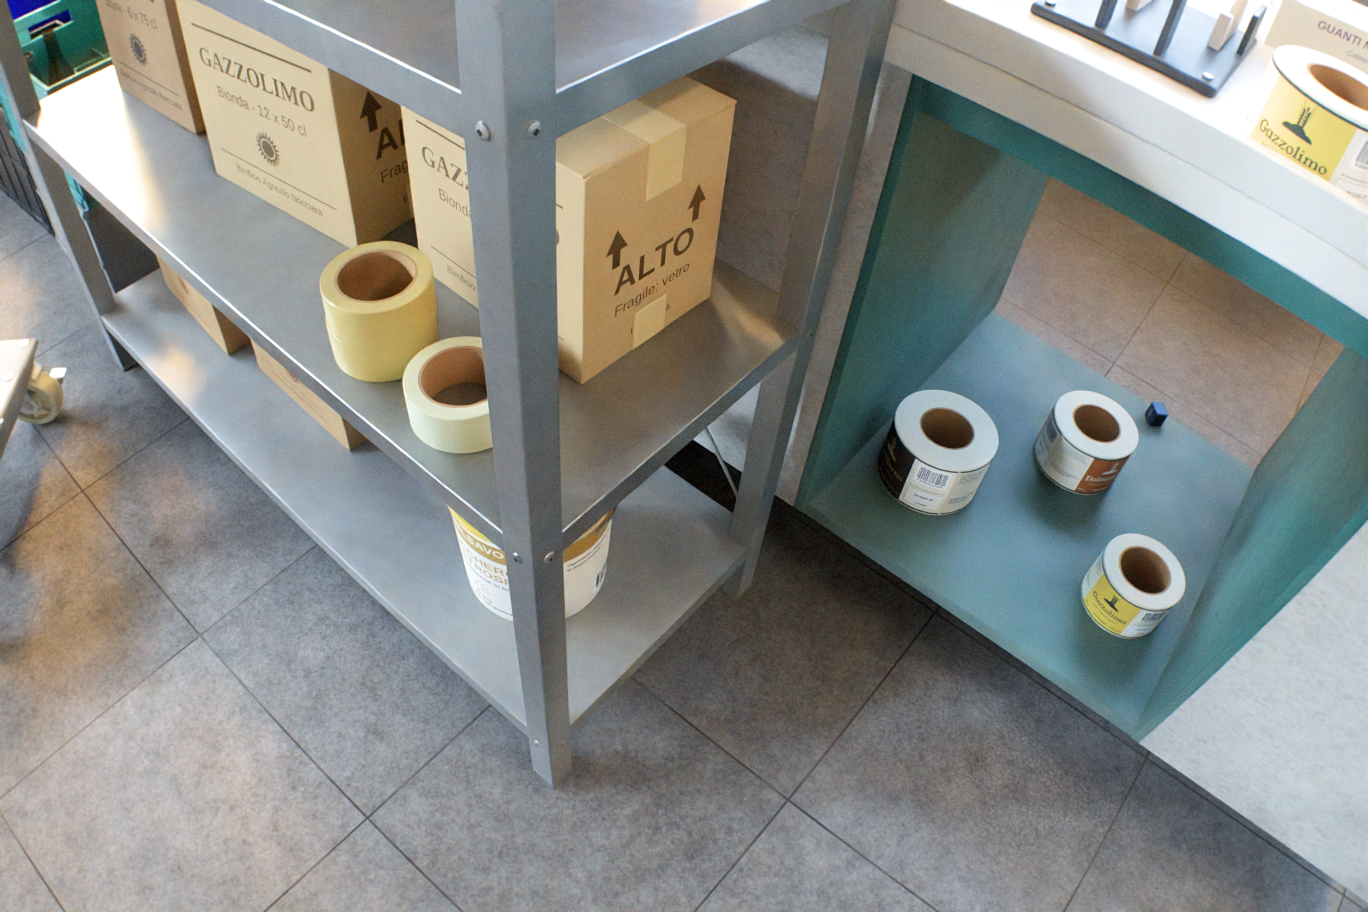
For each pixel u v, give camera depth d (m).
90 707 1.225
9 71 1.148
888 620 1.448
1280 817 1.038
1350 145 0.613
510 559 0.835
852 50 0.768
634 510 1.367
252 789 1.185
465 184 0.873
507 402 0.663
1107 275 2.084
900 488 1.347
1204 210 0.698
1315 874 1.206
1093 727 1.352
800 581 1.481
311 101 0.908
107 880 1.074
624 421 0.911
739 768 1.276
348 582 1.406
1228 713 1.009
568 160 0.761
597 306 0.876
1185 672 1.078
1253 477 1.446
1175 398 1.838
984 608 1.261
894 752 1.308
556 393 0.681
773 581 1.477
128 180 1.113
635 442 0.895
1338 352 2.015
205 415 1.410
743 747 1.297
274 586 1.388
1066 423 1.374
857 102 0.803
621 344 0.951
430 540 1.303
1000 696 1.377
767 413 1.136
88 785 1.152
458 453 0.869
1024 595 1.280
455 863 1.156
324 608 1.374
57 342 1.676
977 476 1.304
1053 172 0.806
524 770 1.247
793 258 0.961
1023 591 1.284
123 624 1.316
